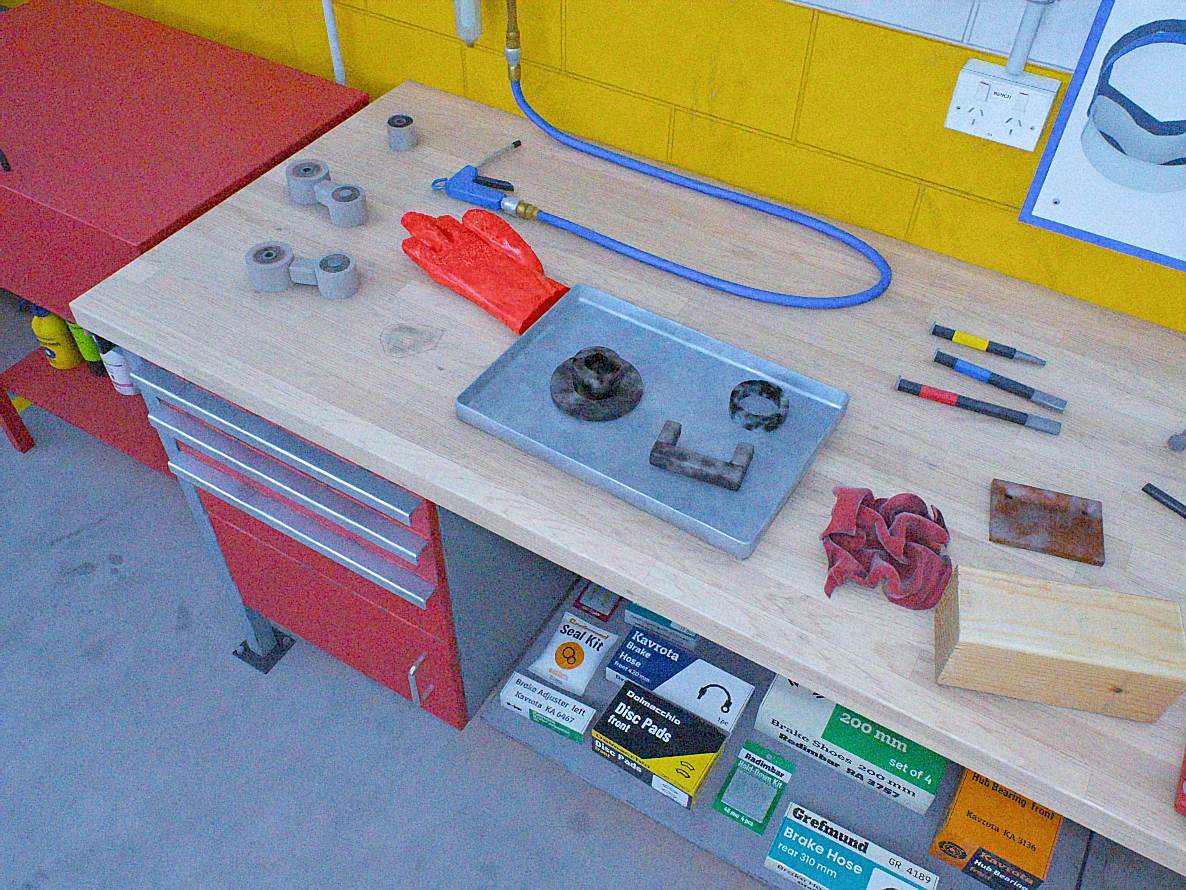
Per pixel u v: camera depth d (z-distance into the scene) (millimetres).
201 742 1912
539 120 1671
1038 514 1143
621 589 1108
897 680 1007
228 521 1665
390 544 1336
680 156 1628
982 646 941
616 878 1753
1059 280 1427
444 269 1398
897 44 1337
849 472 1195
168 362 1336
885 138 1428
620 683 1784
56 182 1593
